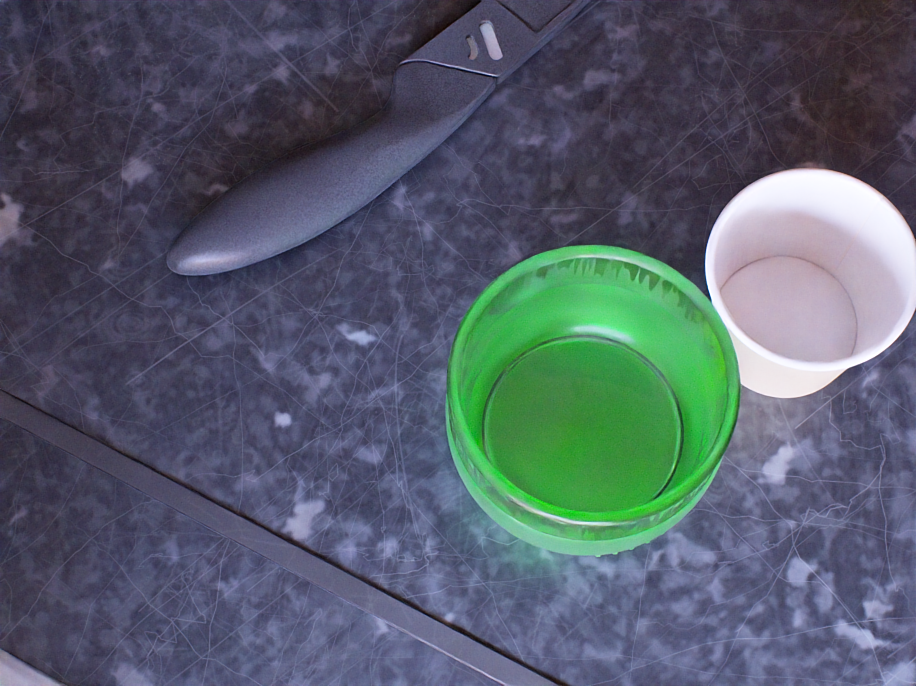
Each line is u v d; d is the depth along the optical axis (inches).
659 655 22.95
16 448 23.67
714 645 22.99
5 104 25.06
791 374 22.47
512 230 24.57
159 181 24.75
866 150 24.93
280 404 23.86
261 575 23.21
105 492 23.51
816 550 23.34
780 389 23.41
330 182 24.07
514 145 24.93
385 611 23.05
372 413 23.83
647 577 23.23
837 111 25.10
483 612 23.09
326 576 23.18
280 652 22.93
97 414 23.81
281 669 22.87
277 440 23.72
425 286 24.34
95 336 24.11
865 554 23.33
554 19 25.10
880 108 25.12
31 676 22.70
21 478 23.56
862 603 23.15
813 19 25.50
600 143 24.94
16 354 24.04
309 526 23.40
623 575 23.24
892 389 23.96
